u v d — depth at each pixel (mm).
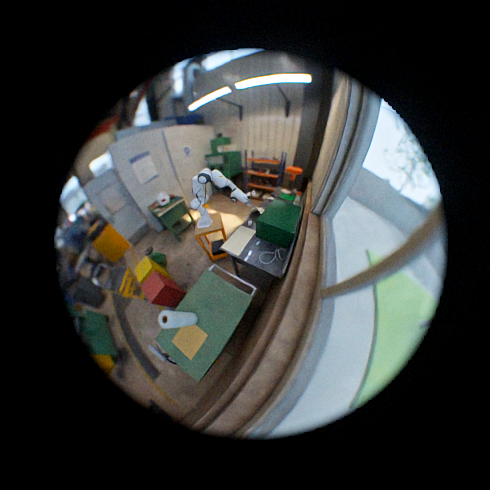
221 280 712
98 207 697
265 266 780
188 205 2871
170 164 1703
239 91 893
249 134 1970
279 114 1261
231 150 2083
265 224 797
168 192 2064
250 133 1936
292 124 1358
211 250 1711
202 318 529
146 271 976
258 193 3032
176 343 388
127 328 689
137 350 520
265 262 803
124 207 1380
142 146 860
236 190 882
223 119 1731
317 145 1503
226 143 2153
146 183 1422
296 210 927
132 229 1784
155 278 934
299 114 1087
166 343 369
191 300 599
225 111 1493
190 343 409
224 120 1751
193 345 404
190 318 448
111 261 1495
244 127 1829
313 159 1820
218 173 723
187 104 1017
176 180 2101
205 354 378
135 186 1215
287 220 814
